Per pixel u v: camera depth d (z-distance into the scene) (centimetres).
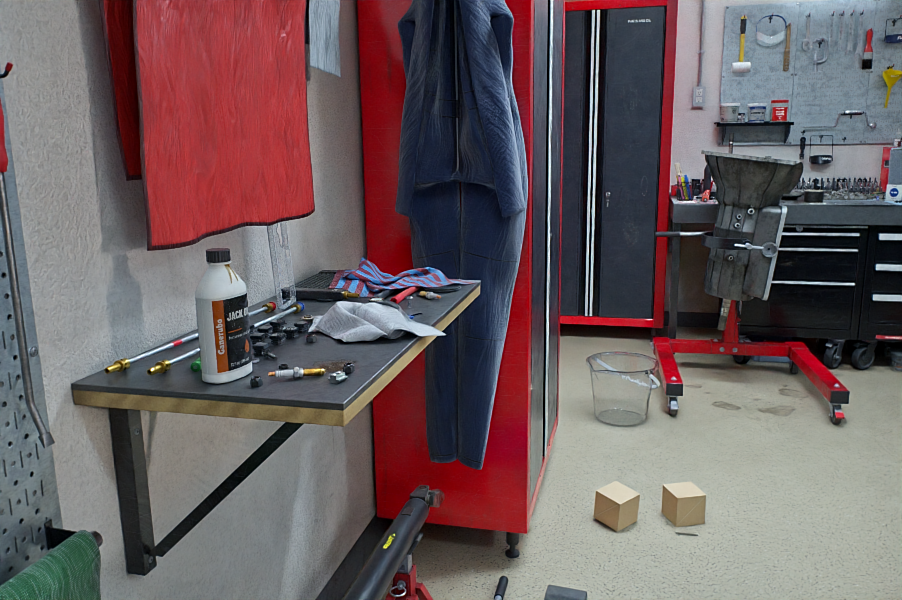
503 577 207.1
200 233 112.9
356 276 163.4
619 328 487.3
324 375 103.4
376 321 123.1
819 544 226.2
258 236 151.4
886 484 264.3
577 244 449.1
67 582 87.9
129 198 112.5
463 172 186.3
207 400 97.1
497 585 204.5
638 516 244.6
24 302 91.4
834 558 218.6
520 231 192.7
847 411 334.7
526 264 199.1
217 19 114.6
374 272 168.5
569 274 454.0
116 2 101.3
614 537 232.0
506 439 210.9
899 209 367.0
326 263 185.3
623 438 308.5
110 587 111.5
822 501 252.8
